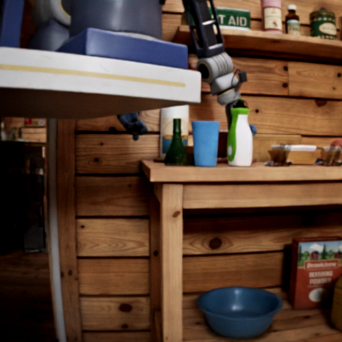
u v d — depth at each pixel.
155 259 1.222
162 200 0.813
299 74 1.373
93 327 1.253
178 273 0.821
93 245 1.252
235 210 1.336
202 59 0.972
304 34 1.375
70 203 1.225
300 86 1.374
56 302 1.224
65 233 1.223
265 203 0.865
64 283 1.223
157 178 0.787
